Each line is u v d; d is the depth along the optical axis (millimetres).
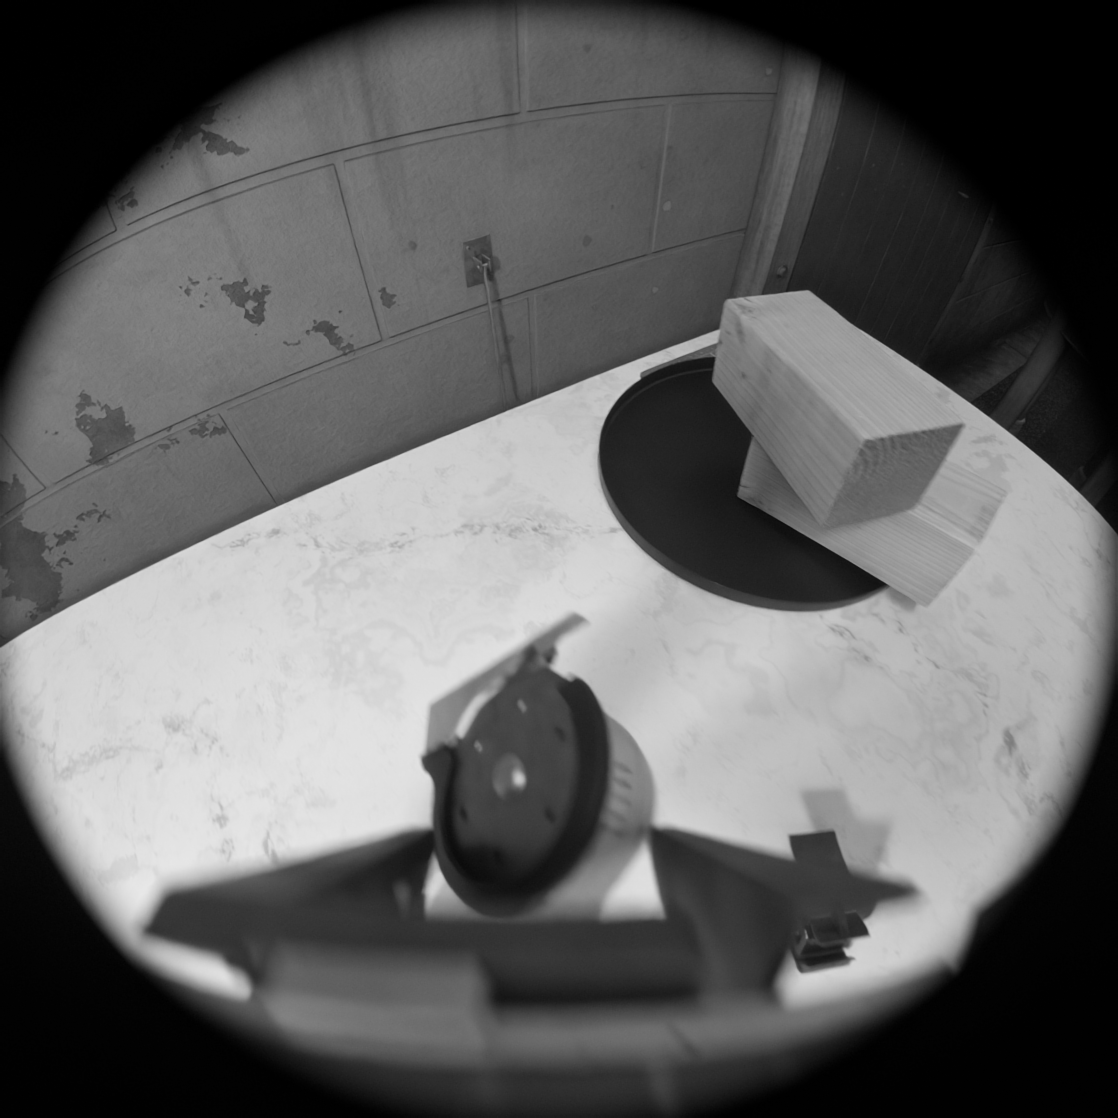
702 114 630
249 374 572
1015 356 2225
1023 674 406
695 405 600
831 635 434
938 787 357
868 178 796
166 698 406
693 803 360
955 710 391
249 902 59
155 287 448
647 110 589
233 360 549
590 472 548
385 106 446
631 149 622
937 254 1139
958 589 458
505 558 485
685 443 565
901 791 358
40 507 517
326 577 475
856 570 468
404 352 671
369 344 634
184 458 595
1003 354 2226
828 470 343
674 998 52
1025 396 1444
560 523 509
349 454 739
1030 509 516
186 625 447
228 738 388
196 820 351
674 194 712
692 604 454
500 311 707
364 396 685
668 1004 53
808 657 423
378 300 601
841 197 799
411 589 467
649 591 462
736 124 668
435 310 650
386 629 444
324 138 440
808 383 344
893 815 348
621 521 494
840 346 370
